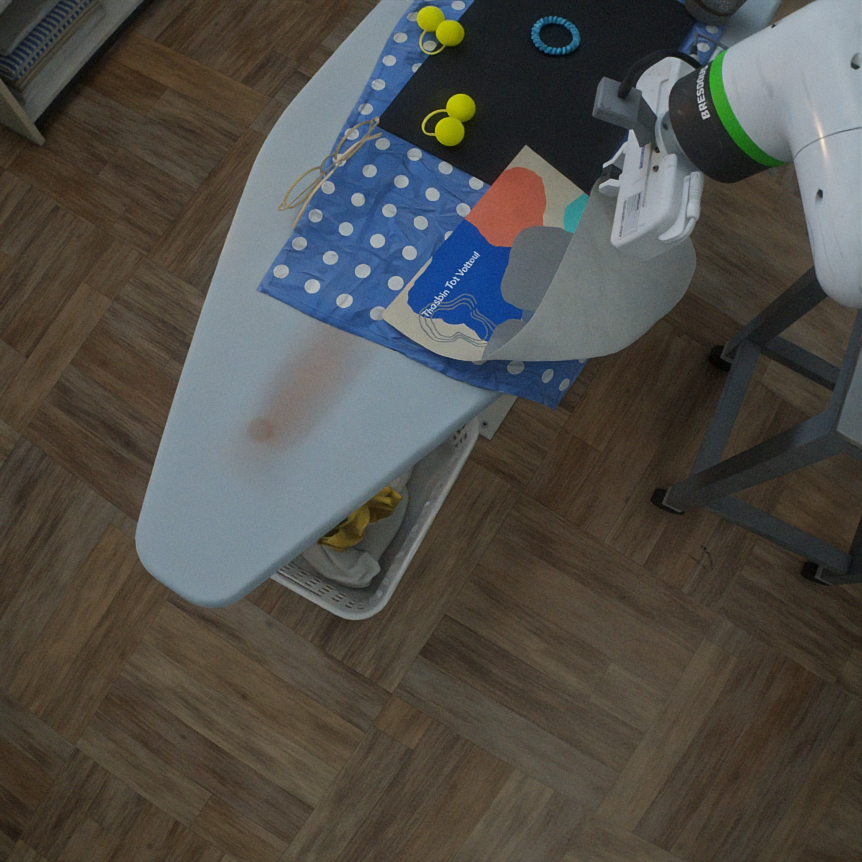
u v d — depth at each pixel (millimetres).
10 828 1486
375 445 786
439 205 832
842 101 496
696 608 1592
